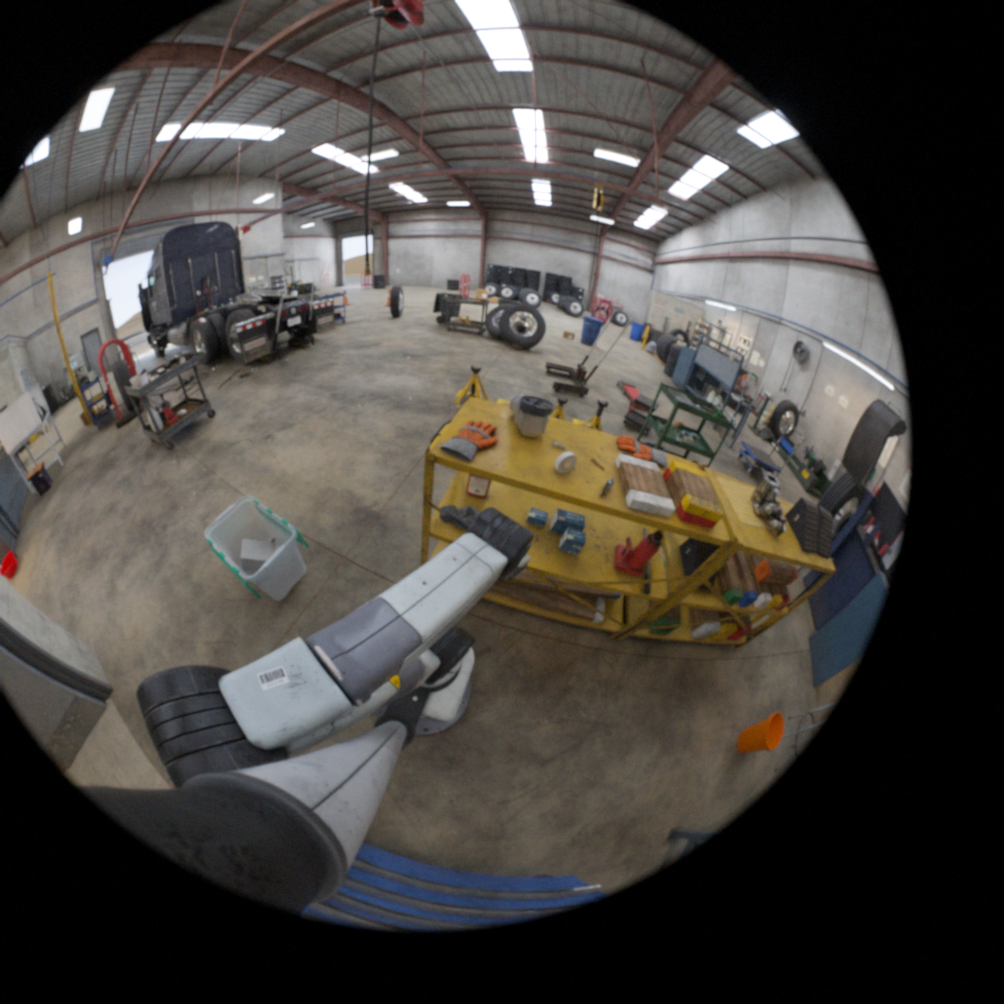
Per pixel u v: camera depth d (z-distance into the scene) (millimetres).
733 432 3141
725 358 2840
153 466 2083
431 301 11897
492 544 311
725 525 600
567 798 380
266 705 110
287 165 8059
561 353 5517
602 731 642
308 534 1679
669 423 1746
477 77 2742
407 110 4801
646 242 12125
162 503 1711
